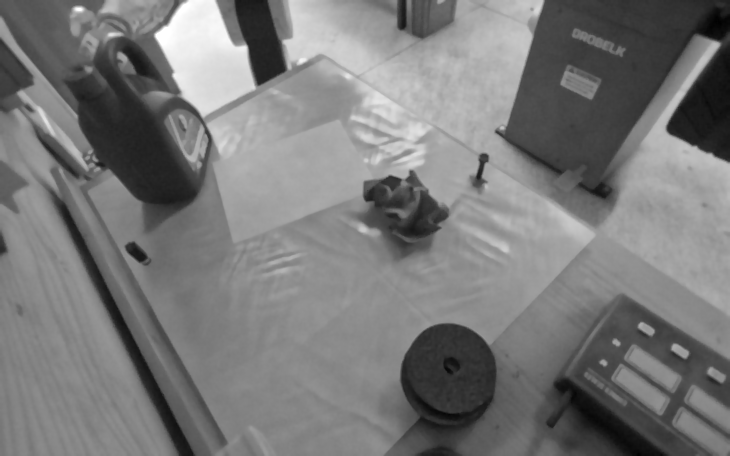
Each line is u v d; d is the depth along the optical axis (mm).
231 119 856
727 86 1018
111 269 586
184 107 682
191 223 699
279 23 1181
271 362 548
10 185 343
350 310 584
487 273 602
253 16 1163
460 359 492
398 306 582
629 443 454
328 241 657
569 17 1349
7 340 275
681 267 1500
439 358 495
